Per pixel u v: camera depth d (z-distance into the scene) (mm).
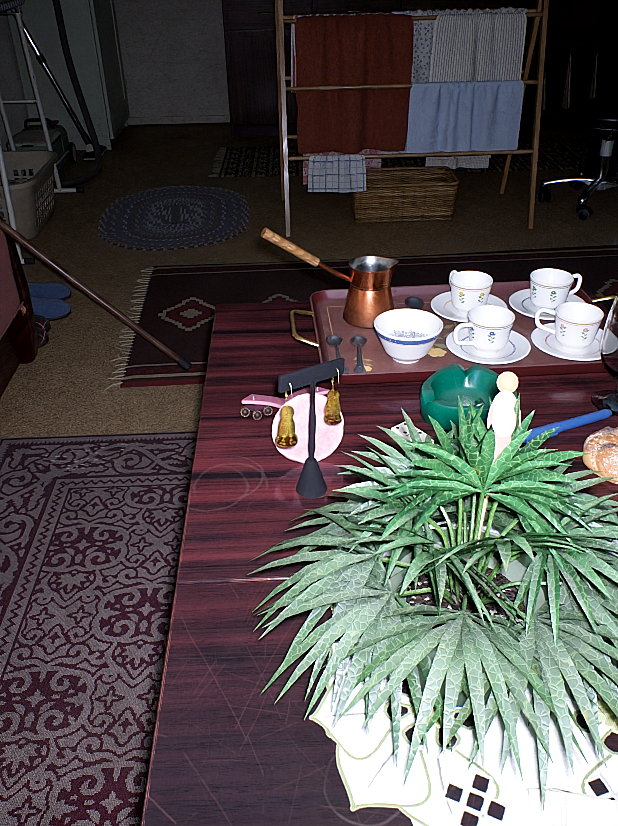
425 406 898
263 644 634
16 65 4268
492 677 461
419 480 509
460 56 3025
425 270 2856
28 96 4313
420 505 531
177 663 620
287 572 704
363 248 3072
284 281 2791
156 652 1374
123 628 1422
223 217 3409
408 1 4289
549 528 510
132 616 1447
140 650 1379
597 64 4923
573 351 1032
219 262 2970
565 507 493
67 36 4159
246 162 4186
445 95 3044
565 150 4277
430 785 529
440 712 500
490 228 3243
